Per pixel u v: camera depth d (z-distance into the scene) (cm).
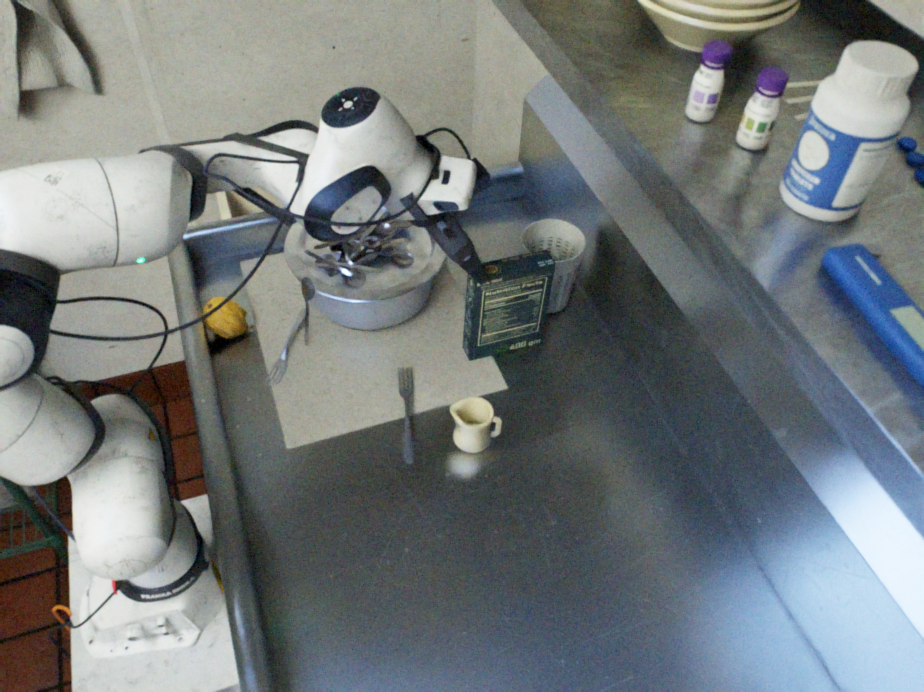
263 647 96.5
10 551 184.4
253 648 95.4
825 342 51.8
